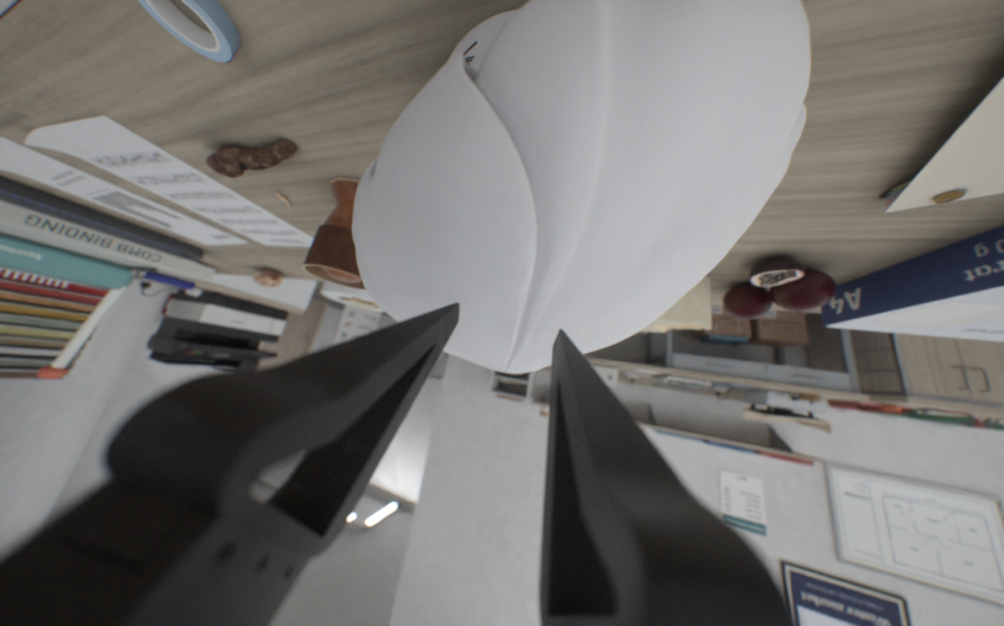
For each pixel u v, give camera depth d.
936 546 1.707
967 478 1.760
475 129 0.084
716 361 1.835
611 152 0.085
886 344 1.623
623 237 0.104
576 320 0.136
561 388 0.078
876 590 1.718
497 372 2.681
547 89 0.078
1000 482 1.717
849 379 1.613
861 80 0.155
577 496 0.068
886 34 0.135
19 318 1.007
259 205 0.433
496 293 0.118
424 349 0.081
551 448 0.076
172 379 4.207
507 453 2.625
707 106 0.084
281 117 0.251
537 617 2.179
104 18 0.191
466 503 2.595
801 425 2.071
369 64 0.191
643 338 2.586
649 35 0.075
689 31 0.075
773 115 0.095
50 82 0.256
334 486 0.065
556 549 0.061
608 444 0.053
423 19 0.161
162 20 0.173
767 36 0.082
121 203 0.517
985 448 1.776
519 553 2.347
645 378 2.459
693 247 0.118
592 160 0.085
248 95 0.234
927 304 0.281
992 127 0.155
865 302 0.338
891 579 1.725
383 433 0.072
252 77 0.216
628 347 2.600
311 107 0.235
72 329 1.218
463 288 0.118
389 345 0.068
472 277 0.113
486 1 0.148
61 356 0.899
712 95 0.083
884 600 1.702
